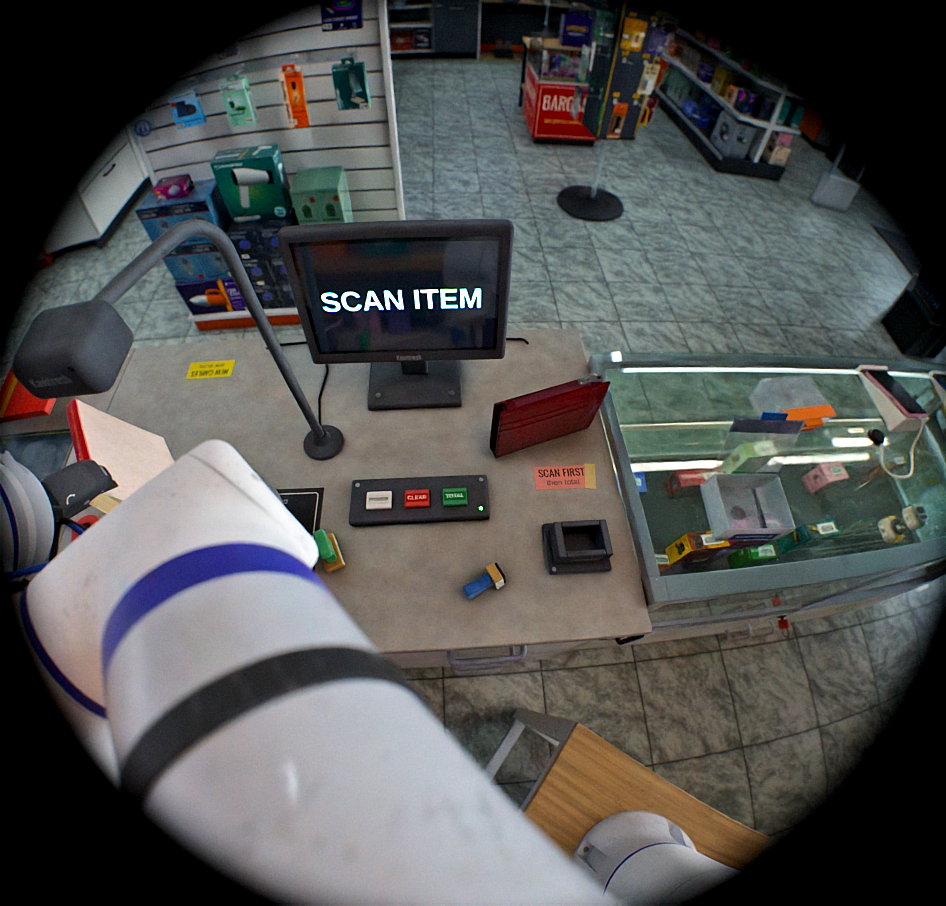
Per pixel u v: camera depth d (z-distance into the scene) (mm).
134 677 110
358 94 1402
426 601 635
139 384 819
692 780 1249
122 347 309
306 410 664
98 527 196
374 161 1756
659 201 2953
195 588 137
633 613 635
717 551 830
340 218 1727
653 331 2246
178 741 87
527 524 701
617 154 3319
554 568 653
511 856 75
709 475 1145
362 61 1402
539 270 2462
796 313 2405
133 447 525
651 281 2461
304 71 1403
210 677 104
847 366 904
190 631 119
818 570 652
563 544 632
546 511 714
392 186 1864
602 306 2327
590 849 545
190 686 102
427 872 66
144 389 813
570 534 683
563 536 680
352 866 65
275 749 86
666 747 1302
